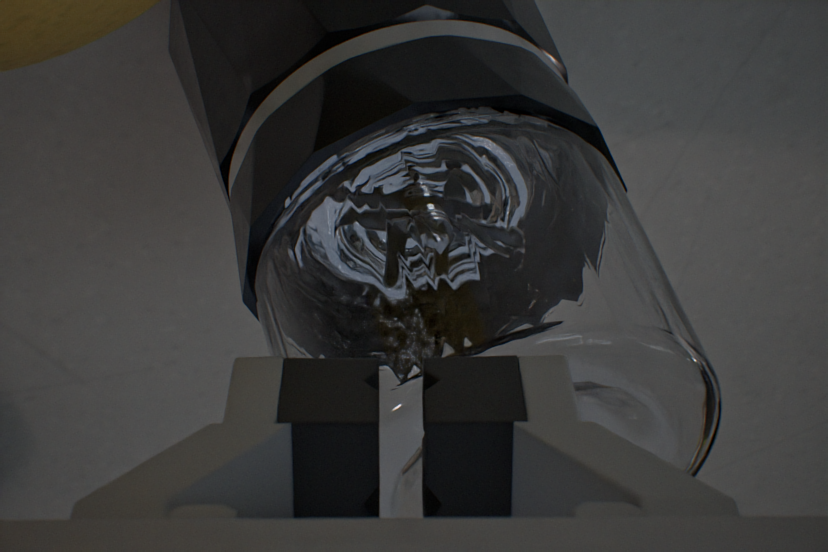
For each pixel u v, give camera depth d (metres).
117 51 0.281
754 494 0.440
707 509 0.146
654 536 0.127
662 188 0.343
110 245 0.313
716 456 0.421
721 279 0.370
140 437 0.356
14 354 0.327
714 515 0.145
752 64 0.324
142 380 0.343
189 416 0.355
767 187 0.352
